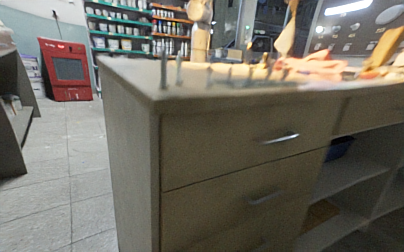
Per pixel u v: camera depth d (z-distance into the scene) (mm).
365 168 1185
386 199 1550
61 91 3326
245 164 513
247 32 5281
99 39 3499
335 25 3866
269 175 585
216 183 483
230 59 2901
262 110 472
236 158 487
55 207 1355
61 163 1802
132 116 456
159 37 3961
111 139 801
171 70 656
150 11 3694
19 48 3392
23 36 3371
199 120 392
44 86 3478
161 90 371
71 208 1351
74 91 3409
